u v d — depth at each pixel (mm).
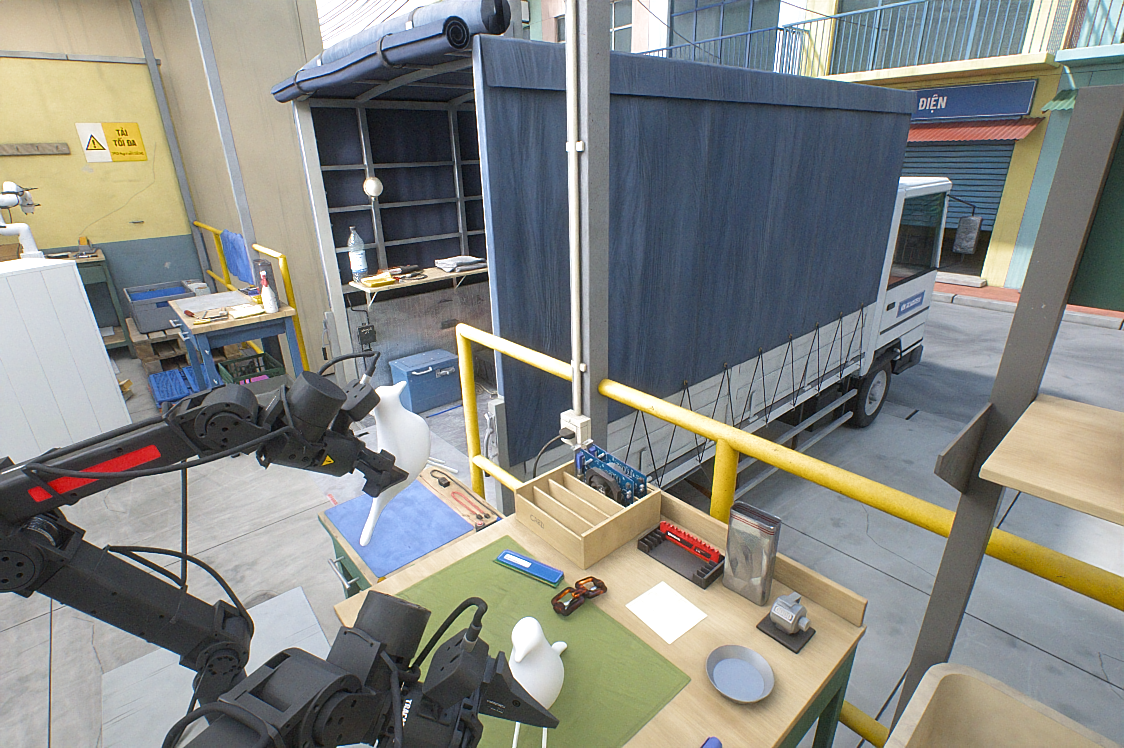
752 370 3139
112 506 2579
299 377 653
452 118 3341
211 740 360
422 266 3552
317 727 390
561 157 1825
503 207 1730
